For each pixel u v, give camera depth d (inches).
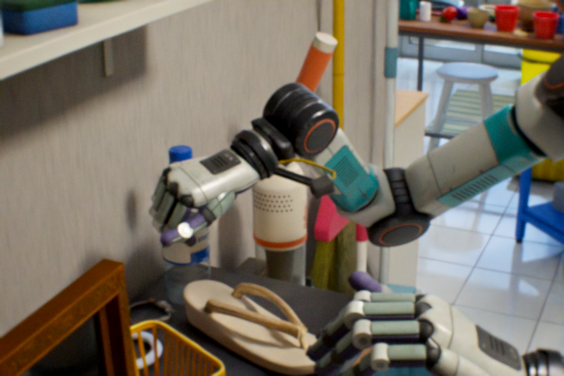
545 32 134.74
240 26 55.94
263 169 40.66
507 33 138.89
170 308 46.20
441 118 161.03
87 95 42.42
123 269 29.41
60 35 30.96
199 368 37.29
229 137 57.08
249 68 58.09
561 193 128.55
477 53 233.03
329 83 71.66
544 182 156.21
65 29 31.92
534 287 120.22
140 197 48.41
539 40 134.71
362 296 25.37
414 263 110.09
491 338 24.75
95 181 44.23
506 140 46.72
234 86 56.56
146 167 48.50
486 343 24.26
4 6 31.42
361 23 76.43
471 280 122.62
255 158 40.35
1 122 36.91
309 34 66.32
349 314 24.44
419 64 165.06
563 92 43.63
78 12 35.00
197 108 52.65
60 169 41.39
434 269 125.93
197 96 52.41
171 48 48.82
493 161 47.19
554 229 125.30
